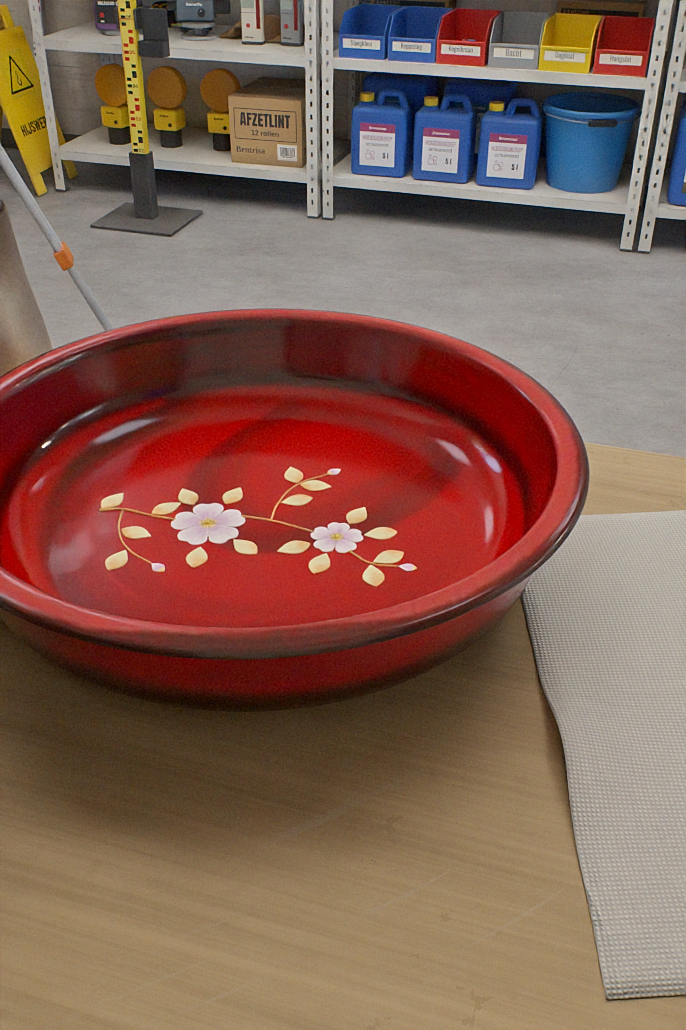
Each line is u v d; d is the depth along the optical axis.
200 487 0.421
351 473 0.431
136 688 0.311
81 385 0.441
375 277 3.095
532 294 2.988
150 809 0.304
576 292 3.002
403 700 0.342
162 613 0.354
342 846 0.293
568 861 0.289
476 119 3.349
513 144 3.255
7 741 0.326
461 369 0.439
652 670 0.353
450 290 3.012
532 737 0.328
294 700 0.309
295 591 0.365
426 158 3.361
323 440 0.453
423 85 3.459
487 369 0.428
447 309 2.895
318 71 3.302
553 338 2.735
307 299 2.952
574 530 0.423
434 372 0.450
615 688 0.345
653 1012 0.252
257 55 3.313
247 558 0.381
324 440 0.453
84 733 0.329
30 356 0.510
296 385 0.476
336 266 3.171
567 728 0.321
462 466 0.431
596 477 0.458
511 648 0.363
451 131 3.291
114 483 0.423
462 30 3.319
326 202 3.506
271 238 3.381
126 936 0.269
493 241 3.364
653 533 0.421
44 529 0.395
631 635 0.368
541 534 0.325
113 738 0.327
